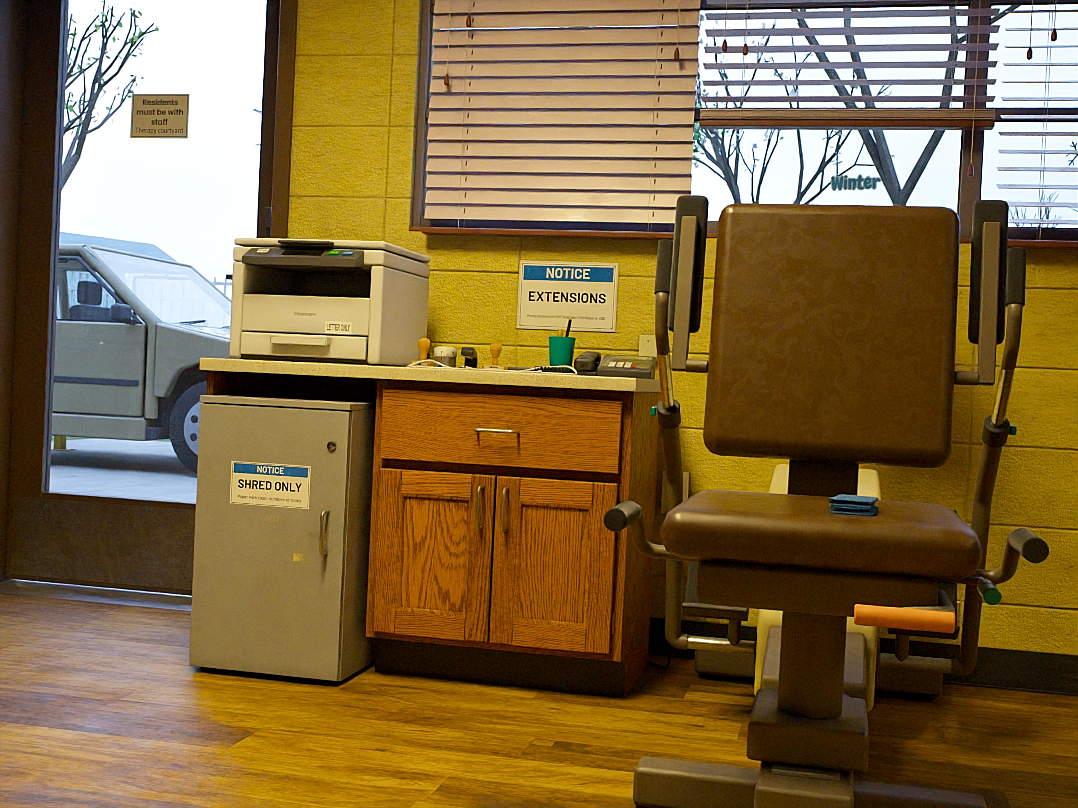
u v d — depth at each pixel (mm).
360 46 3671
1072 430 3252
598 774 2411
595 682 3021
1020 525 3282
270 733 2575
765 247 2265
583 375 3187
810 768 1930
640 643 3233
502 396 2966
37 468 4091
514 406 2959
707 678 3240
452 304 3617
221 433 3023
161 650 3264
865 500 1882
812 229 2253
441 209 3585
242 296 3202
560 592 2948
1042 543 1767
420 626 3016
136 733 2531
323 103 3698
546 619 2956
